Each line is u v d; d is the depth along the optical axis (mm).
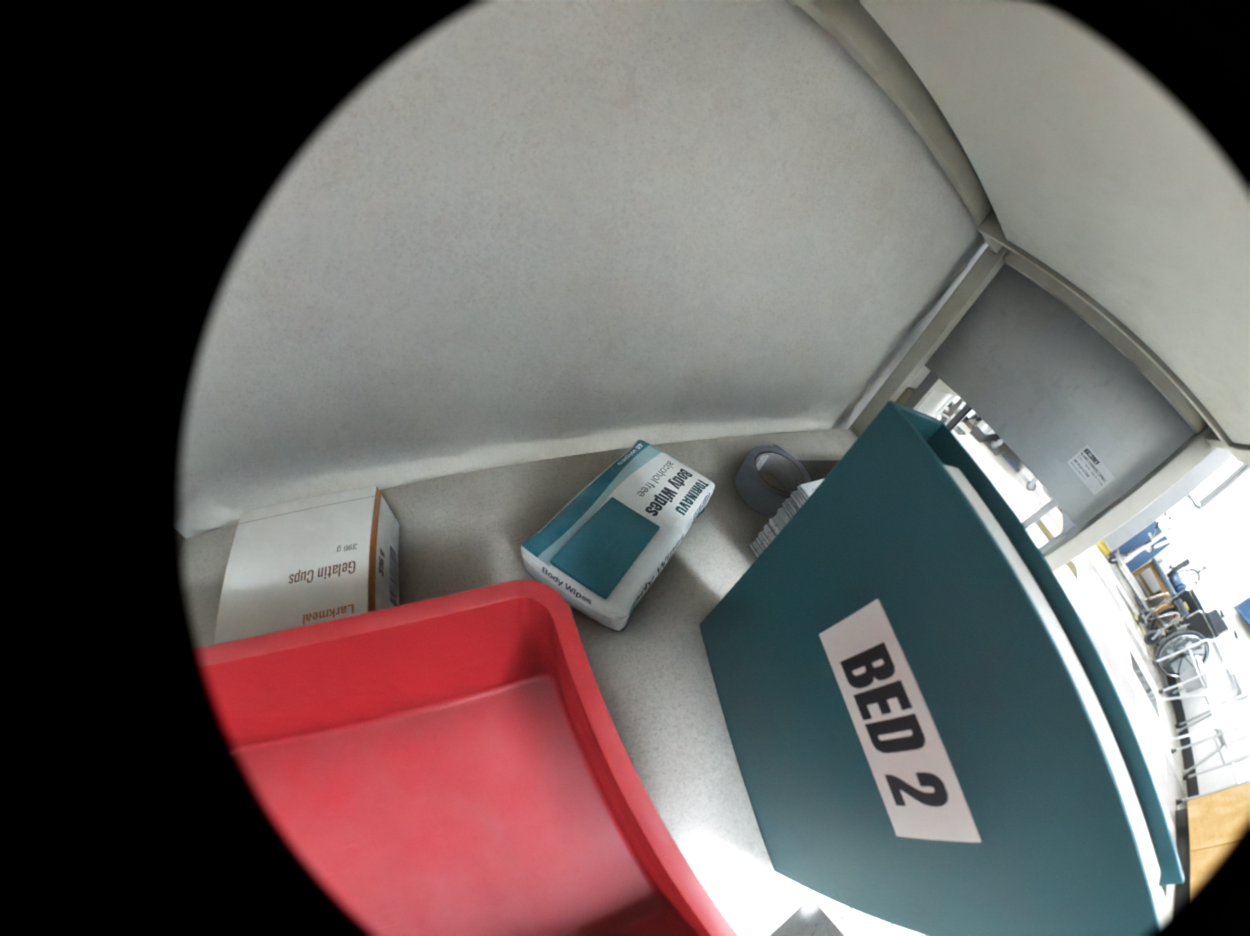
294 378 136
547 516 336
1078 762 64
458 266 188
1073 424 502
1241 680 1129
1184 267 109
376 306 160
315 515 151
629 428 483
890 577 140
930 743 112
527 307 259
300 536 135
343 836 75
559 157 166
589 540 279
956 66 98
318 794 80
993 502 140
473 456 347
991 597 100
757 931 288
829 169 283
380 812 104
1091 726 64
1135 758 69
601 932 123
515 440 373
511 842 143
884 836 122
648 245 278
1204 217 63
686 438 581
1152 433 387
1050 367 509
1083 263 238
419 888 85
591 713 133
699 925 91
